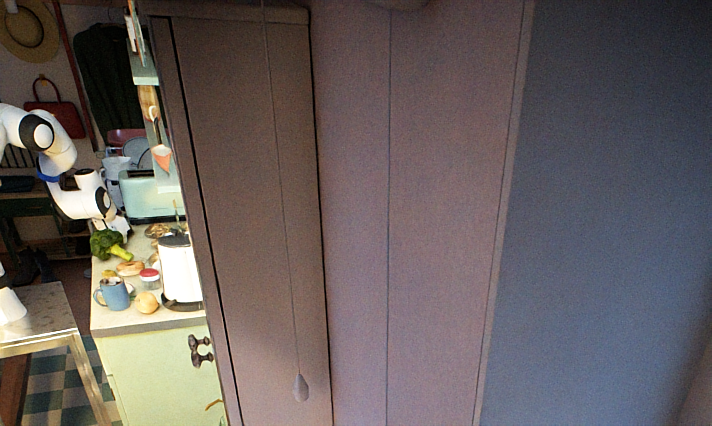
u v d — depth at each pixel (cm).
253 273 77.5
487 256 37.9
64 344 193.6
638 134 35.4
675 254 42.7
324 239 78.2
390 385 63.7
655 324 46.3
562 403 47.2
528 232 36.1
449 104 38.5
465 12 34.5
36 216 420.3
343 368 83.3
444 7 36.6
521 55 30.3
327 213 73.9
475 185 37.5
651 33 31.9
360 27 50.5
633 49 32.0
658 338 47.5
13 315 192.3
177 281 200.2
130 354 203.0
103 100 390.7
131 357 203.7
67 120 387.0
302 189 73.9
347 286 72.1
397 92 46.0
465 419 46.6
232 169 69.2
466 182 38.5
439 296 46.5
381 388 67.2
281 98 67.1
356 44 52.2
